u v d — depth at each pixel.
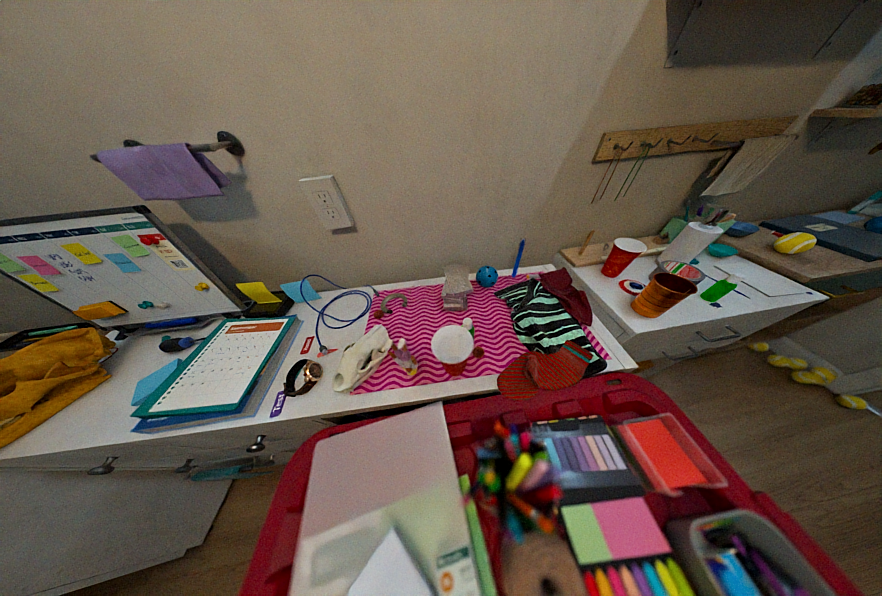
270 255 0.561
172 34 0.284
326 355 0.454
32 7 0.253
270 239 0.527
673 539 0.224
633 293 0.538
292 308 0.575
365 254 0.607
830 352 0.947
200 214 0.459
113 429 0.366
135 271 0.440
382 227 0.551
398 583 0.198
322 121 0.376
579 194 0.570
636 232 0.716
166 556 0.632
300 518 0.264
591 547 0.225
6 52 0.273
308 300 0.578
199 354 0.414
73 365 0.408
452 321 0.503
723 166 0.527
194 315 0.533
